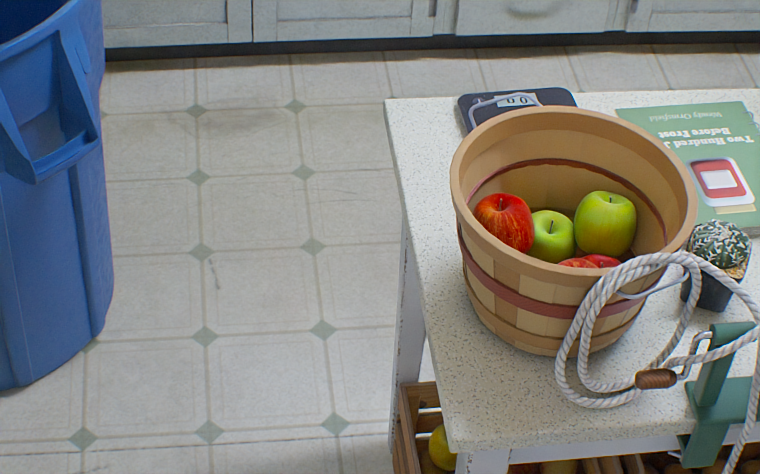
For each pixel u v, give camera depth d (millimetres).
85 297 2381
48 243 2198
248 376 2443
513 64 3181
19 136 1906
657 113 1833
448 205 1706
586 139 1577
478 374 1505
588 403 1466
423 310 1593
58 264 2251
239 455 2312
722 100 1902
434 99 1863
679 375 1441
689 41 3283
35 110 1978
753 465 2252
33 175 1940
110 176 2817
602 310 1430
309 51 3162
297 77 3098
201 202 2773
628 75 3177
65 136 2101
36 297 2254
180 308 2555
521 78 3142
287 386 2431
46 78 1962
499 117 1544
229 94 3039
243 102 3020
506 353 1530
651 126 1811
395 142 1791
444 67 3156
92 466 2275
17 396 2375
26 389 2388
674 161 1504
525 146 1580
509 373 1509
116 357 2457
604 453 1583
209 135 2930
